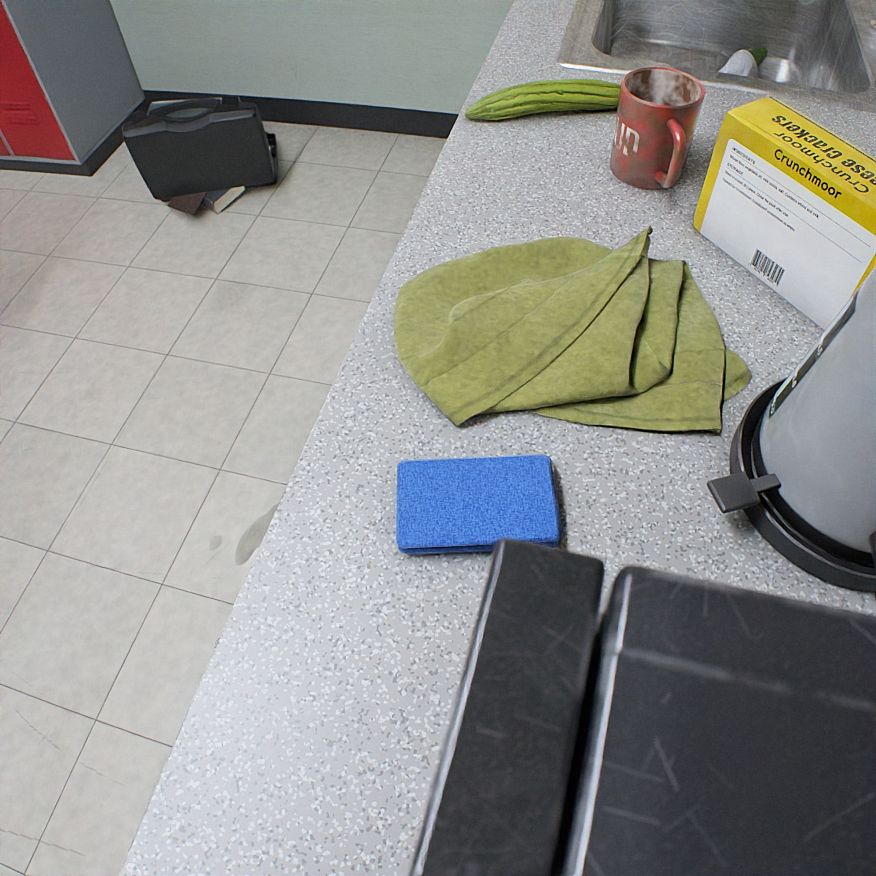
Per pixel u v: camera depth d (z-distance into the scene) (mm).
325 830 384
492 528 467
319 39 2153
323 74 2257
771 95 799
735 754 143
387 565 476
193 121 1899
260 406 1720
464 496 481
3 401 1775
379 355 584
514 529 465
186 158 1986
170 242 2103
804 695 149
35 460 1660
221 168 2048
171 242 2103
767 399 516
